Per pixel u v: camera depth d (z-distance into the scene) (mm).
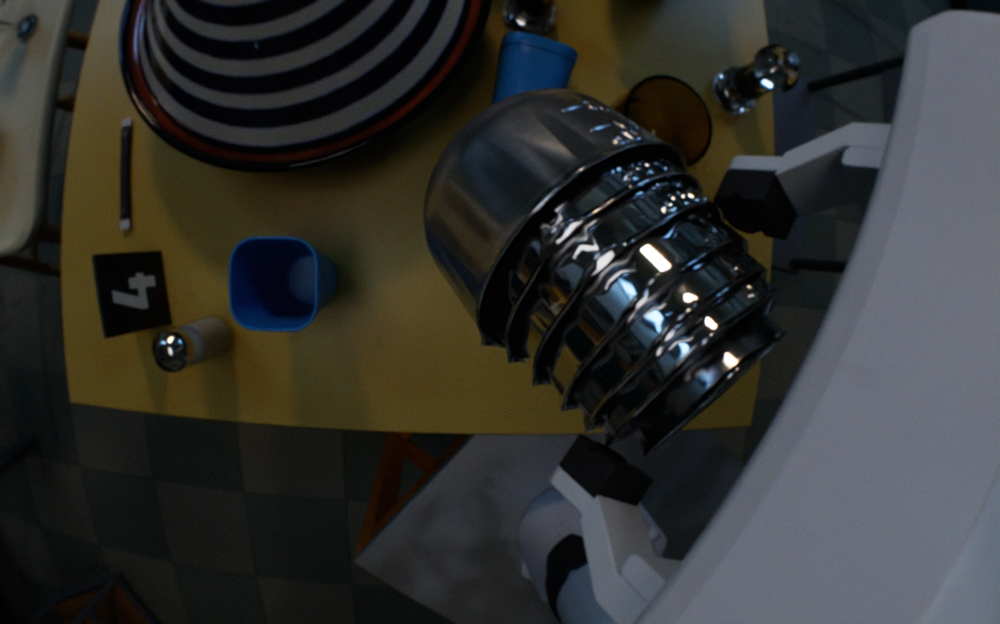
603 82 386
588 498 99
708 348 95
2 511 1057
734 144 406
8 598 1092
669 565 84
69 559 1109
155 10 236
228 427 1121
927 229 55
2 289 983
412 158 378
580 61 381
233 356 382
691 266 96
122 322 315
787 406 66
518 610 571
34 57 309
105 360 367
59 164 968
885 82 530
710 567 63
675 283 95
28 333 1014
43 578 1104
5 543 1069
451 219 122
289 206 372
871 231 64
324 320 387
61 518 1091
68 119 954
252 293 313
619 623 76
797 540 54
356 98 288
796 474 59
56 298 1017
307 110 282
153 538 1134
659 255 96
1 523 1061
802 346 1274
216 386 383
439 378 404
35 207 329
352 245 382
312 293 380
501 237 108
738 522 63
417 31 280
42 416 1048
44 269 817
